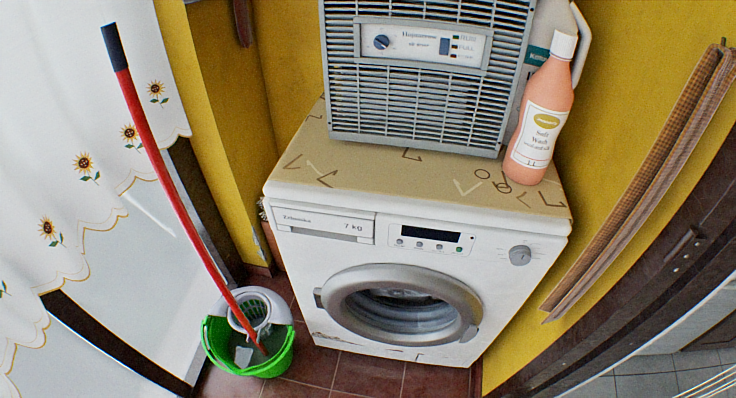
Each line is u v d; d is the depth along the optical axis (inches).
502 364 35.04
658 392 37.50
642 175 13.39
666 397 36.47
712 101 8.91
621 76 17.72
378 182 24.71
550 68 18.53
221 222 47.22
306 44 39.15
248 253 53.31
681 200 11.88
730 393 32.62
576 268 19.48
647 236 14.50
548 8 19.11
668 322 17.24
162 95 25.83
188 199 38.92
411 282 27.11
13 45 10.41
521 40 18.56
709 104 9.06
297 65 41.55
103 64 17.68
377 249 26.95
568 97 18.86
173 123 28.17
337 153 27.26
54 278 16.89
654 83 14.07
